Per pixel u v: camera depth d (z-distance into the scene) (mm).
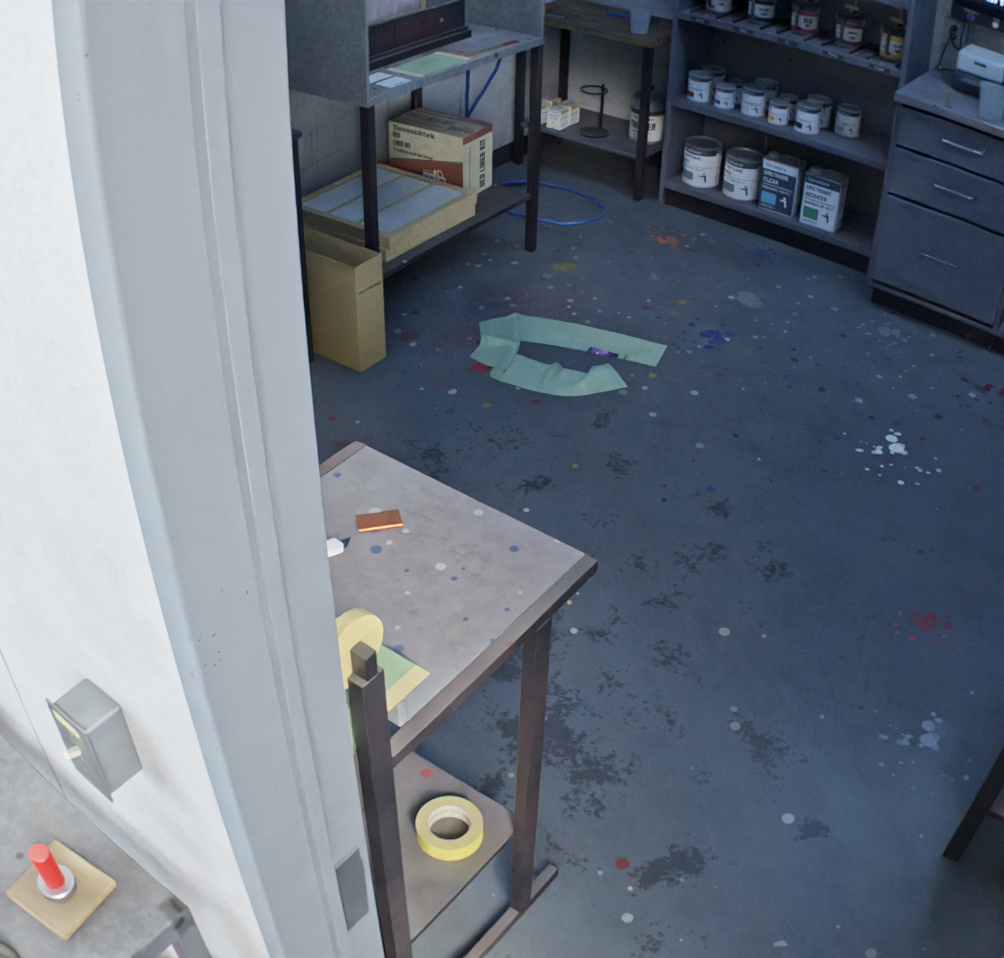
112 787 1023
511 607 1626
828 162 4620
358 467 1877
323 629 906
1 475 897
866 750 2522
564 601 1664
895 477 3361
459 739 2553
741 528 3159
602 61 5091
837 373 3823
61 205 611
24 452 834
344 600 1629
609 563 3036
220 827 1000
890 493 3298
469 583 1664
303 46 3349
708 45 4638
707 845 2321
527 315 4069
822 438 3513
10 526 947
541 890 2212
